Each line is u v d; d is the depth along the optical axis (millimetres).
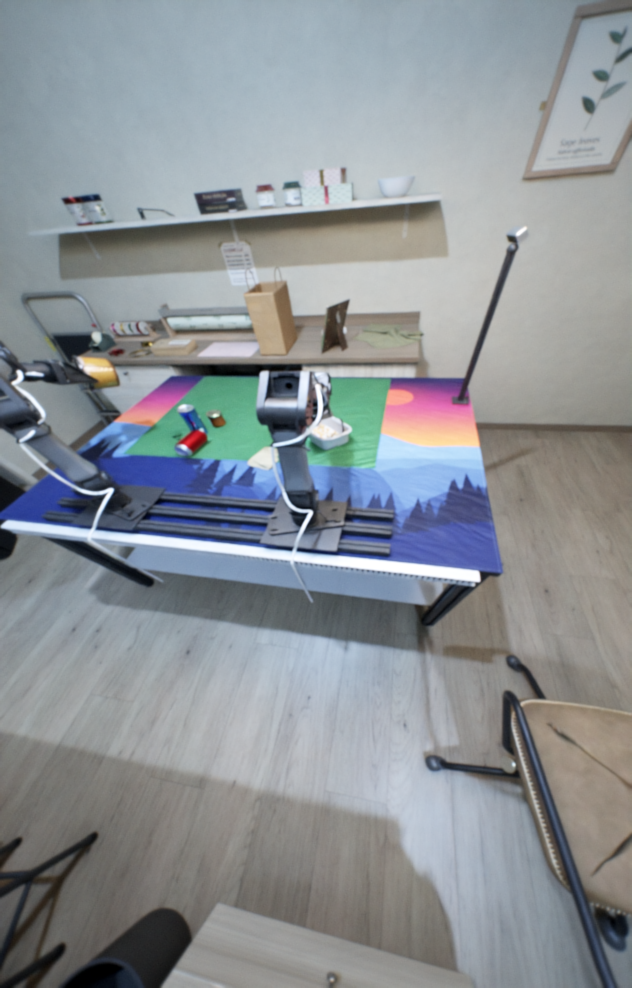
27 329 2169
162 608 1534
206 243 1596
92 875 940
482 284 1583
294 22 1026
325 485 970
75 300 1957
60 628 1499
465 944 810
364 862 919
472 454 1023
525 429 2329
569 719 769
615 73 1021
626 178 1215
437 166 1257
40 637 1475
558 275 1508
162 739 1163
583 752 725
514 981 769
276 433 586
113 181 1436
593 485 1898
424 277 1592
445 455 1030
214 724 1184
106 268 1767
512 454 2153
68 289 1902
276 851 947
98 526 876
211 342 1801
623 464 2006
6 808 1060
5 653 1433
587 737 745
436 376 2065
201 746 1140
